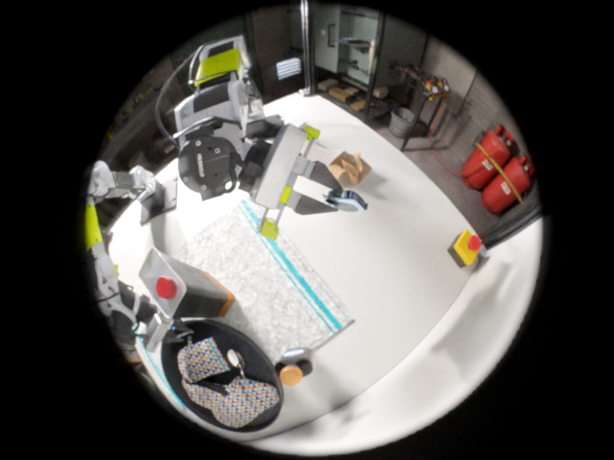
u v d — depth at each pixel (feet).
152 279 0.731
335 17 2.308
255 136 1.880
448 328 1.003
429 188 1.663
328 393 1.040
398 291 1.325
